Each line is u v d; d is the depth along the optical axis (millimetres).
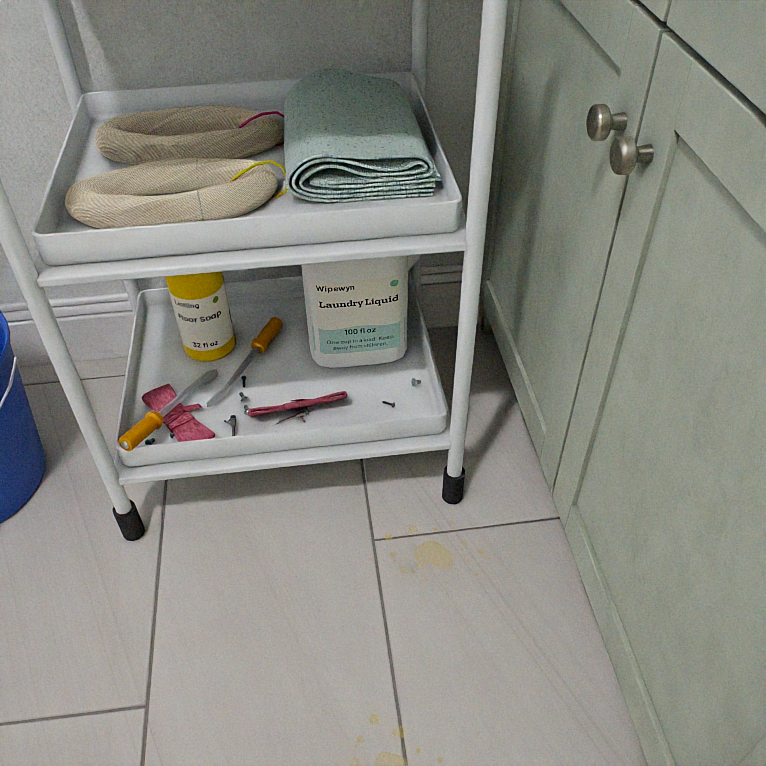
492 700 925
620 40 665
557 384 942
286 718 911
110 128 939
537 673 949
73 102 1010
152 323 1229
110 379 1330
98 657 966
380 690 935
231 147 918
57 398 1297
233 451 1023
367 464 1191
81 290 1274
